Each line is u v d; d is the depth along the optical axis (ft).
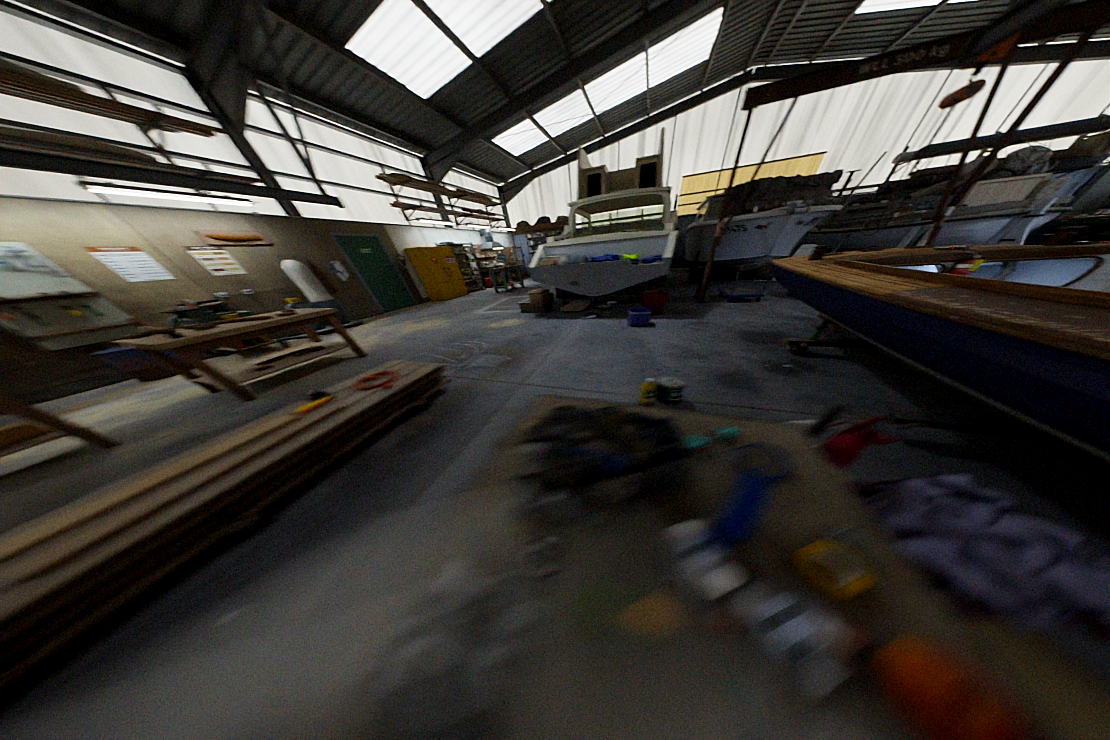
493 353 8.827
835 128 20.848
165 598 2.720
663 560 0.973
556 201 30.675
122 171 7.547
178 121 9.040
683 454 1.328
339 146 15.480
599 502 1.178
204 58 9.697
